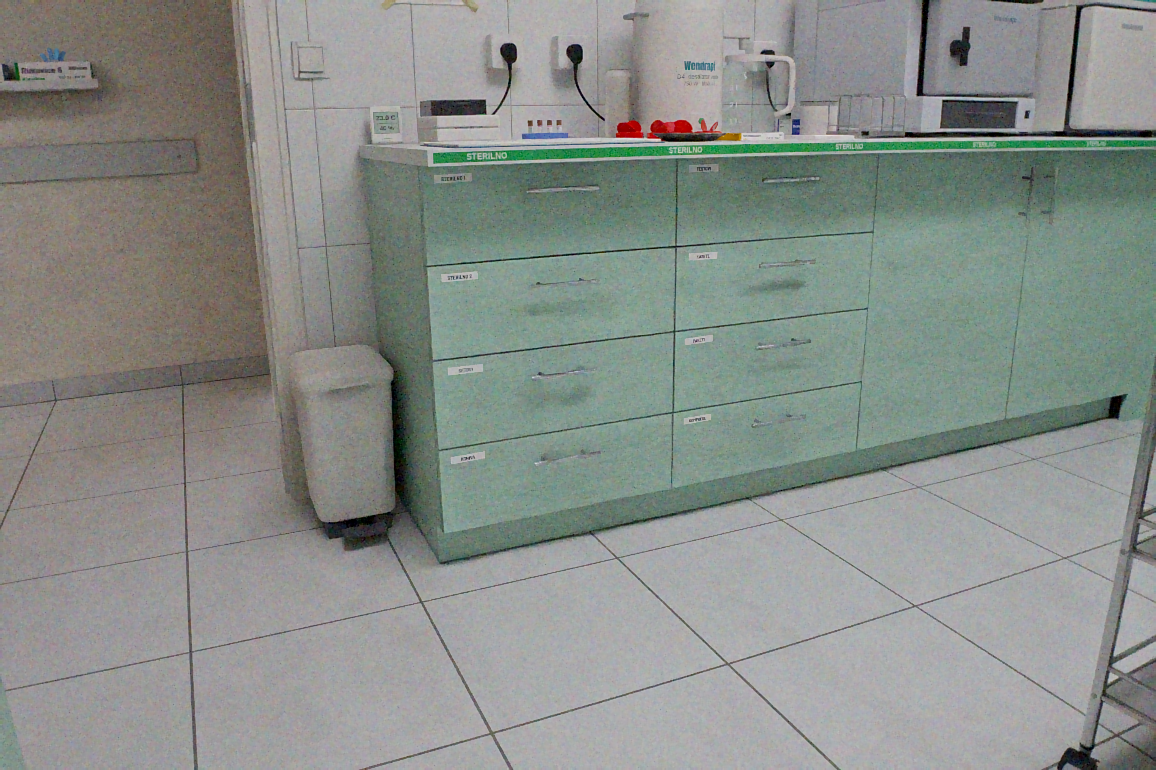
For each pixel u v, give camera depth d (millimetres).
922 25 2103
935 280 2258
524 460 1903
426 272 1714
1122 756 1301
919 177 2149
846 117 2332
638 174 1837
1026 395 2523
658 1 2071
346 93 2089
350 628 1703
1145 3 2210
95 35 2941
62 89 2835
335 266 2185
